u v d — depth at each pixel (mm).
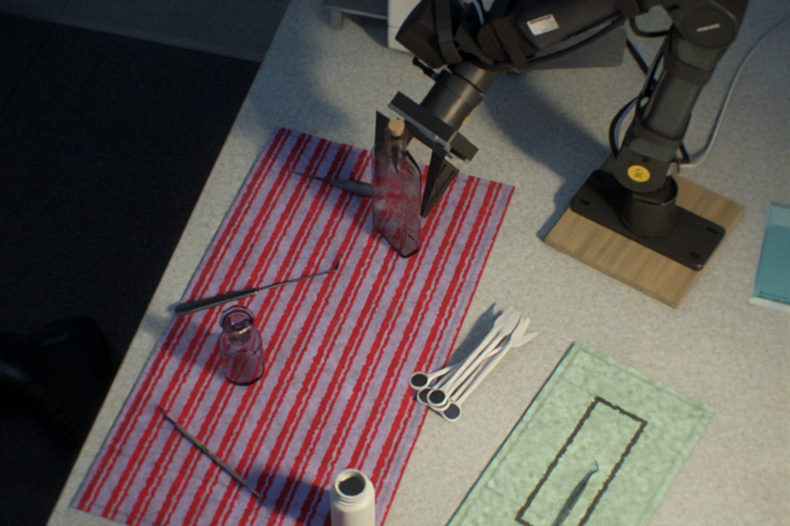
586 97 2008
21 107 3238
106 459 1654
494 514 1612
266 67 2041
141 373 1729
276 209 1881
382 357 1741
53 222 3037
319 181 1910
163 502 1621
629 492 1630
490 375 1729
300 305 1787
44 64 3320
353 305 1788
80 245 3001
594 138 1962
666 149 1705
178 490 1631
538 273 1822
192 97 3259
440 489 1636
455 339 1758
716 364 1740
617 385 1716
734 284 1813
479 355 1725
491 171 1925
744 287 1810
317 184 1907
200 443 1661
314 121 1979
